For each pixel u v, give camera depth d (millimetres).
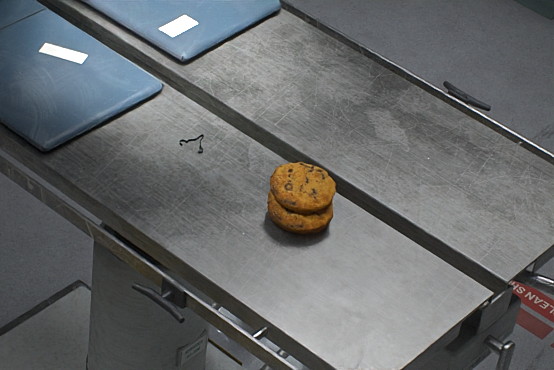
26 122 2222
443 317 2039
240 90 2378
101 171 2191
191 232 2112
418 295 2066
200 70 2407
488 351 2190
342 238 2138
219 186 2195
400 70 2489
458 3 4245
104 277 2555
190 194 2174
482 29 4158
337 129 2330
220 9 2506
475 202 2232
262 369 2884
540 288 2179
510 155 2328
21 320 3110
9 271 3232
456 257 2154
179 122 2299
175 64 2412
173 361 2641
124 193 2160
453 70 3992
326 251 2114
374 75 2450
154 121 2294
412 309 2044
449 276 2103
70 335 3006
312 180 2141
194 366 2694
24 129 2214
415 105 2400
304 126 2326
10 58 2337
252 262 2079
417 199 2223
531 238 2184
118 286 2538
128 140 2252
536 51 4105
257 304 2018
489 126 2413
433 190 2243
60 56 2355
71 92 2289
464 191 2249
